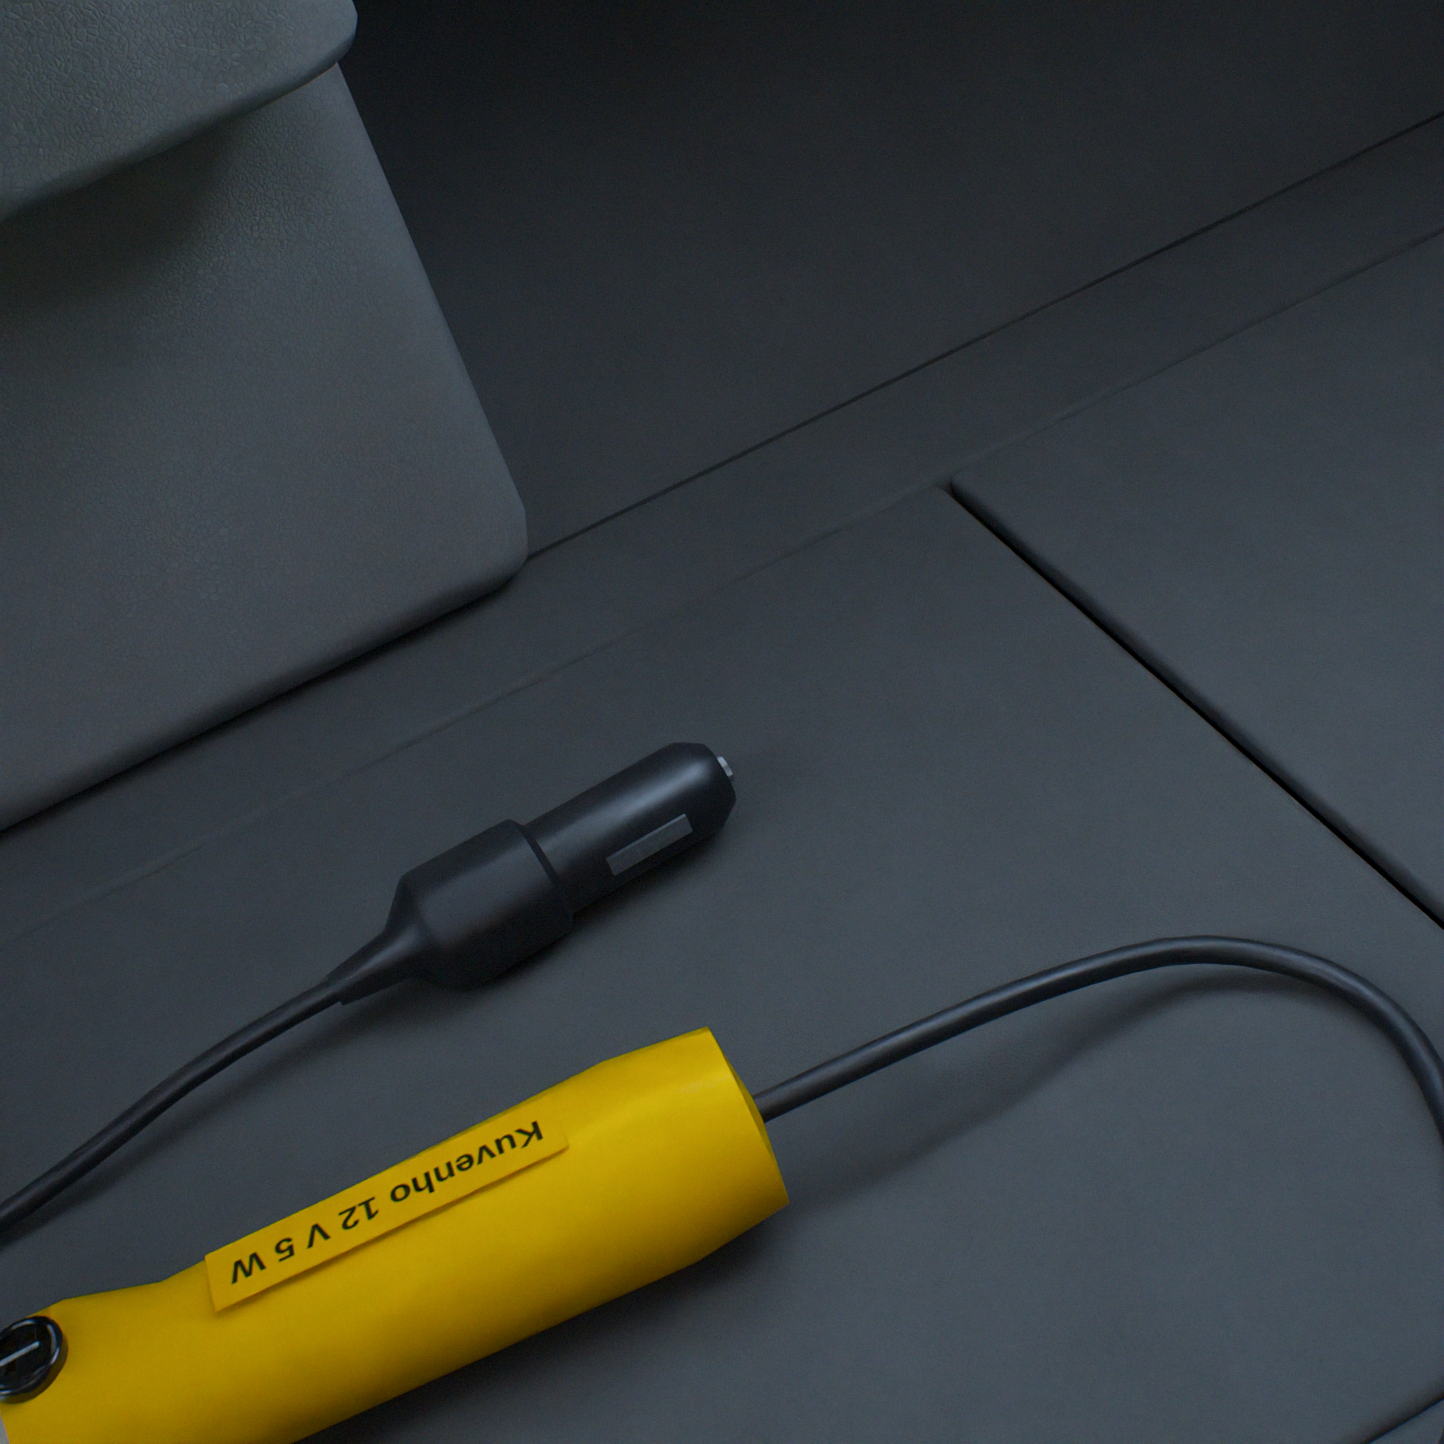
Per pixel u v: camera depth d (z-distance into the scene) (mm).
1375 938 377
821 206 589
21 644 489
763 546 525
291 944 460
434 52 611
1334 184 581
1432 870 384
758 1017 404
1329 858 394
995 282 579
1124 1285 338
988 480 518
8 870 510
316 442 493
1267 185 588
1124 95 600
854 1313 348
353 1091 420
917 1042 360
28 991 473
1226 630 450
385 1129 409
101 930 482
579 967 429
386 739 508
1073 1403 325
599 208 591
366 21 616
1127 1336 331
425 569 520
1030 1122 367
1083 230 584
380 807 488
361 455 499
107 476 478
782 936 419
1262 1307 328
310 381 485
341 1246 339
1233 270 562
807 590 506
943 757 446
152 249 457
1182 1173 351
